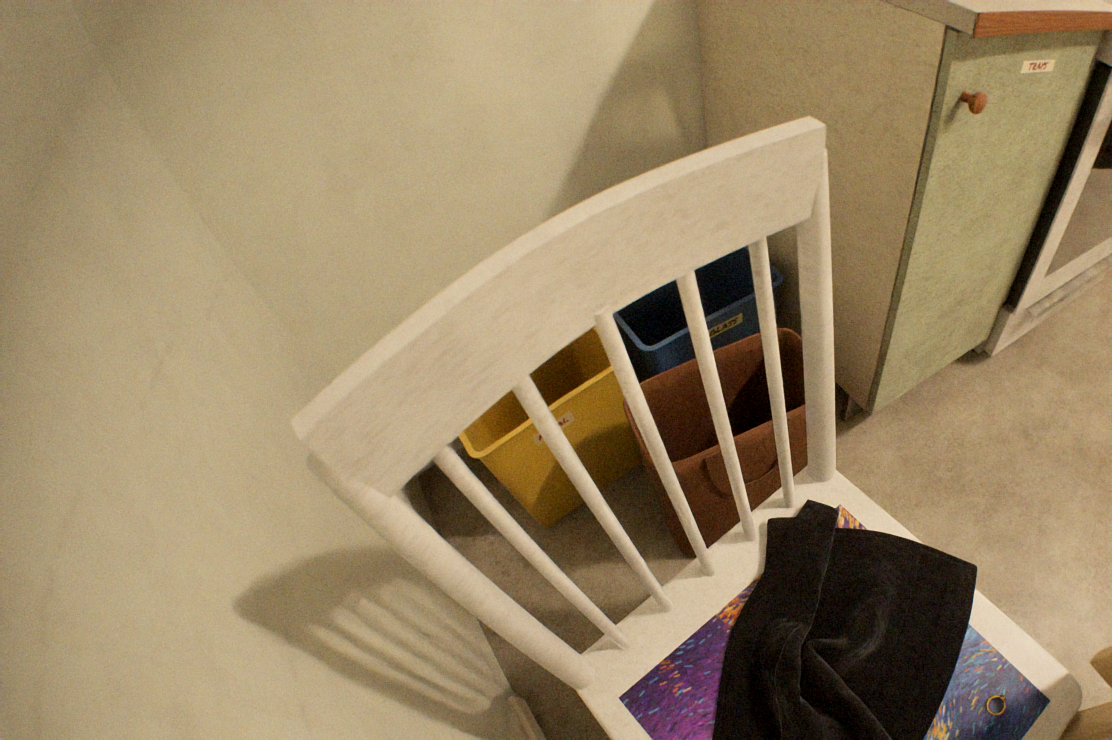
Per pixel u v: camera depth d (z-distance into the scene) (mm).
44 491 166
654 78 878
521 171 863
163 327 366
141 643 216
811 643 563
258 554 416
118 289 293
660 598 582
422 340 250
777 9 673
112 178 293
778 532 644
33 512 153
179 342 392
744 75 833
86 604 178
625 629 602
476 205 854
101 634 183
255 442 503
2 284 140
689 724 554
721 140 1015
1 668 99
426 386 269
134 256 328
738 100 891
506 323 290
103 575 202
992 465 1237
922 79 578
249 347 574
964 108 608
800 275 457
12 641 112
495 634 1038
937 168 675
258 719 301
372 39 526
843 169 798
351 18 482
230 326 532
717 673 581
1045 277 1138
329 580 542
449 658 783
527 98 764
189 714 231
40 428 172
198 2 311
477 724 727
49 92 170
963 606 613
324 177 626
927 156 656
